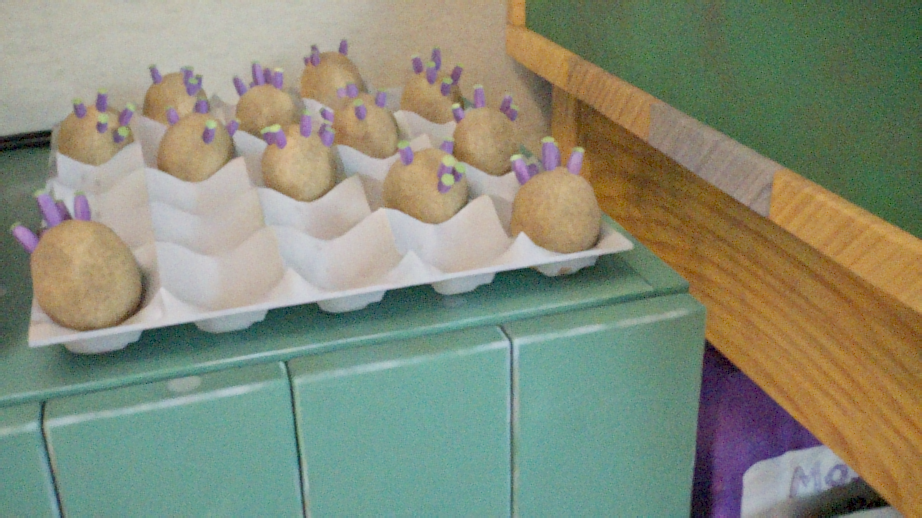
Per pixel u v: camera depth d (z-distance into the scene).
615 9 0.591
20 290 0.470
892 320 0.450
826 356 0.500
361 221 0.460
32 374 0.400
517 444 0.443
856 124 0.401
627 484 0.471
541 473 0.453
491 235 0.464
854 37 0.395
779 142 0.453
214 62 0.713
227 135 0.546
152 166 0.557
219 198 0.530
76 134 0.552
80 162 0.559
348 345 0.421
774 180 0.450
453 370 0.418
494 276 0.473
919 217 0.375
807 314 0.511
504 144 0.532
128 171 0.557
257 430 0.401
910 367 0.443
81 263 0.392
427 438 0.427
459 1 0.749
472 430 0.432
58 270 0.391
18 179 0.610
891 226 0.389
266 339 0.422
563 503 0.464
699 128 0.508
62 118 0.697
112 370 0.402
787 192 0.442
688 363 0.454
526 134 0.807
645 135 0.564
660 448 0.469
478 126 0.528
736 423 0.735
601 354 0.437
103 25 0.682
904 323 0.442
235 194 0.526
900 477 0.460
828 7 0.407
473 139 0.528
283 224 0.491
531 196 0.448
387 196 0.480
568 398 0.441
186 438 0.393
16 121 0.688
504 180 0.529
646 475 0.472
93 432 0.380
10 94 0.681
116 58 0.692
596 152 0.731
